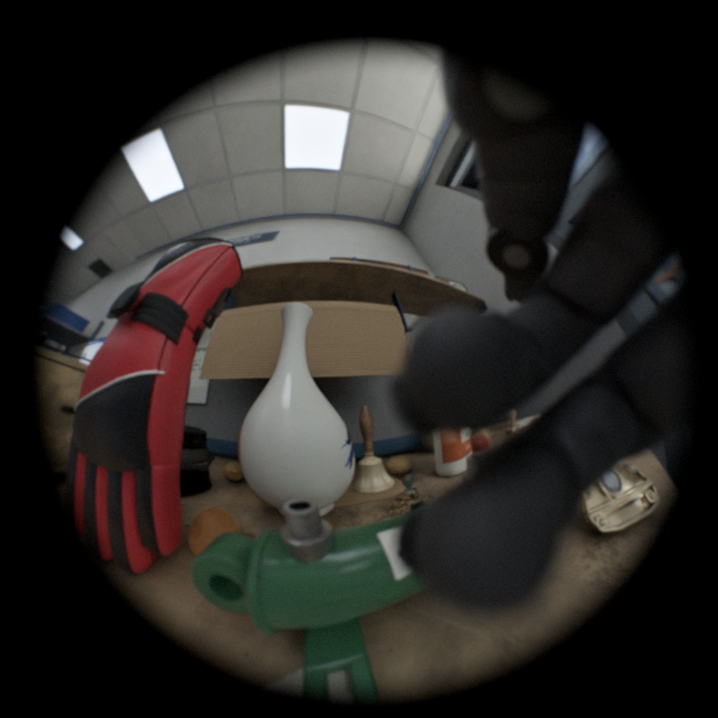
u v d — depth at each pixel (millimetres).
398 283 531
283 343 218
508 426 407
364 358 361
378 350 378
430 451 428
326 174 684
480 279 675
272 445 118
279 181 624
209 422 375
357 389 580
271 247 798
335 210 1125
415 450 544
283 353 209
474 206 481
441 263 979
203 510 52
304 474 117
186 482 88
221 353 274
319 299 565
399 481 247
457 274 851
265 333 323
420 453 462
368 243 1046
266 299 491
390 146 443
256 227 920
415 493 149
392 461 293
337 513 144
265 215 932
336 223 1158
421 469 295
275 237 867
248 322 320
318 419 158
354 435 518
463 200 527
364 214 1221
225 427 394
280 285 450
